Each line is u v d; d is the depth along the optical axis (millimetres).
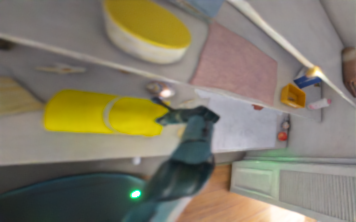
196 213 1164
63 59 421
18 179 640
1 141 340
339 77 619
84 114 376
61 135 403
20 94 362
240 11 561
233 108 854
